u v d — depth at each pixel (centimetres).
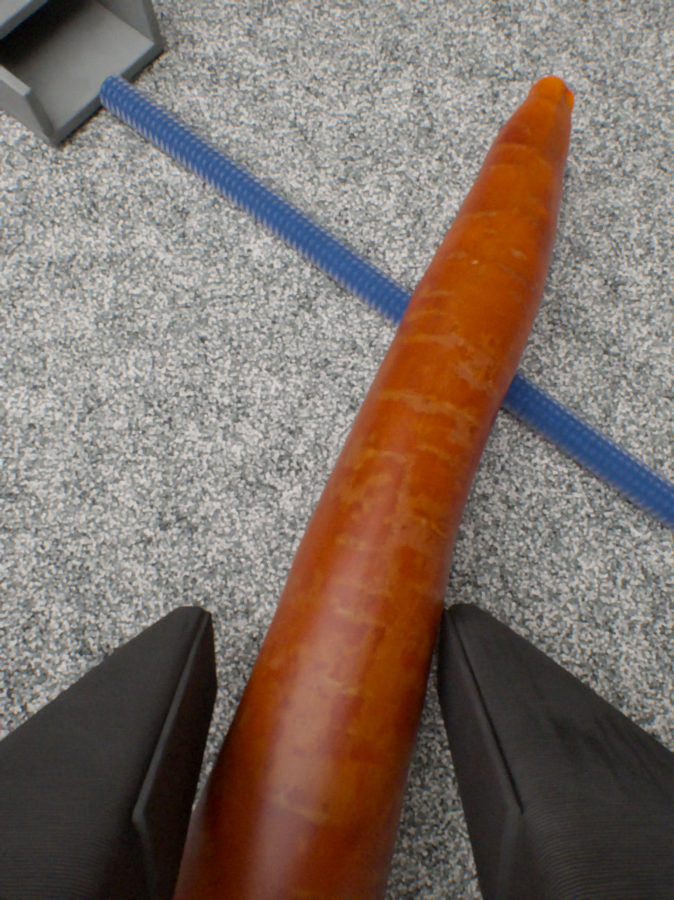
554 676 8.0
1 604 11.1
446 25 14.4
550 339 12.6
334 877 7.6
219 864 7.6
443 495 9.3
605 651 11.3
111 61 13.4
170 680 8.0
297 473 11.8
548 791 6.3
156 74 13.8
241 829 7.7
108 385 12.1
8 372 12.1
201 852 7.9
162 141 12.8
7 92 12.2
